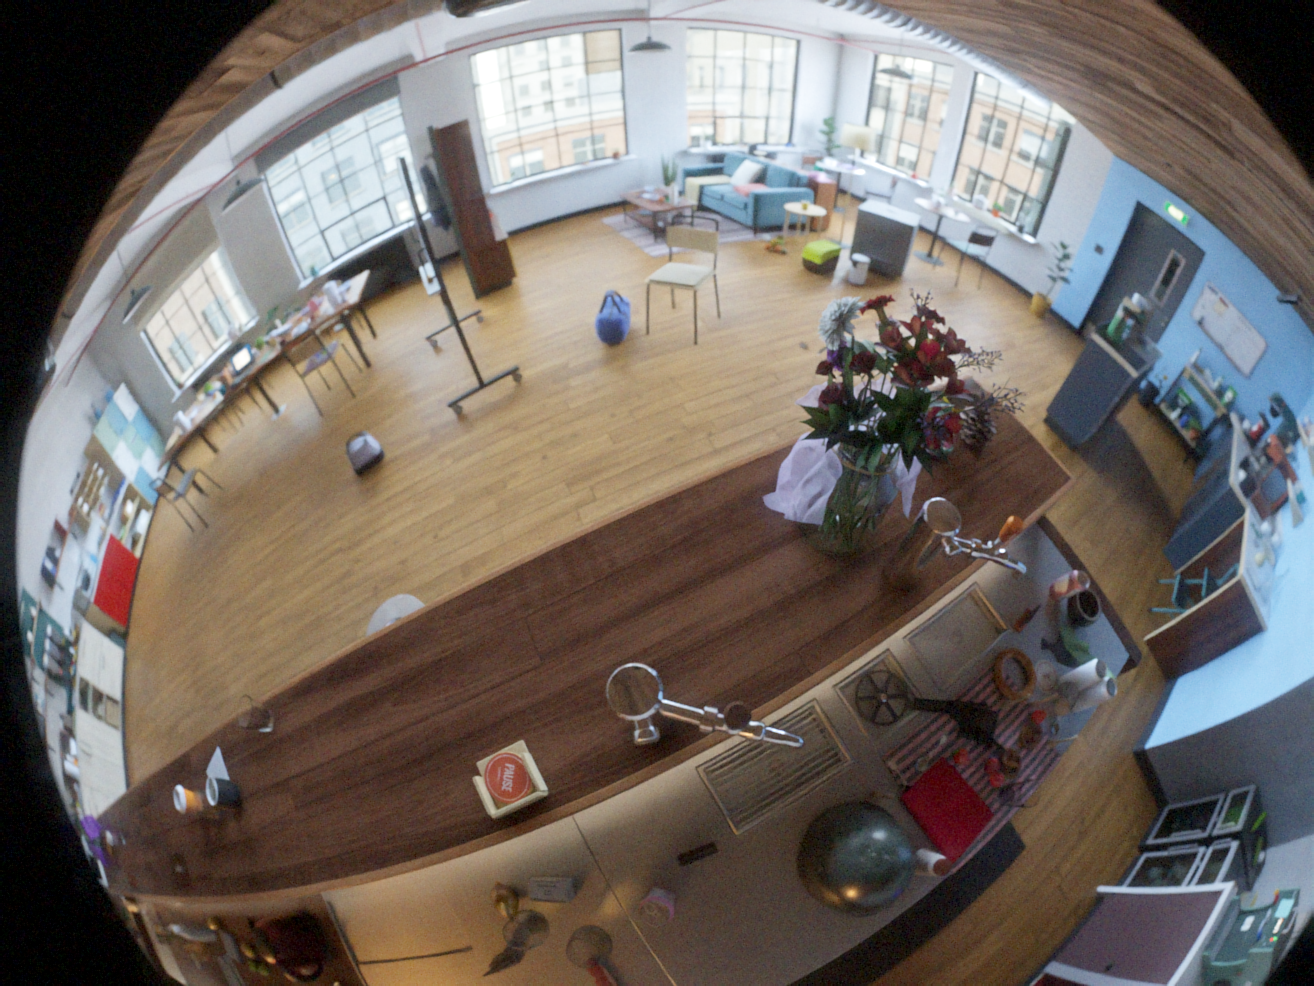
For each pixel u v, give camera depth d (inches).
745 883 28.08
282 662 66.61
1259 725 26.41
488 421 102.94
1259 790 22.59
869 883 23.00
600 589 33.13
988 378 118.47
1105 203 93.28
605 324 111.18
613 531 35.80
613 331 112.64
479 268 131.25
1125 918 31.05
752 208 153.13
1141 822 50.20
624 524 36.16
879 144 181.53
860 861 24.11
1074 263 128.34
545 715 28.06
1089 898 44.28
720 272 145.31
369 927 23.37
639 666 21.77
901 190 190.82
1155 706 63.76
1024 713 34.32
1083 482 97.72
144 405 74.56
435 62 75.18
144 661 53.89
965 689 35.94
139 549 73.83
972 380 48.60
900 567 31.62
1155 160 39.12
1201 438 104.52
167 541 81.78
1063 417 101.35
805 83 161.44
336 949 20.16
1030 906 46.77
